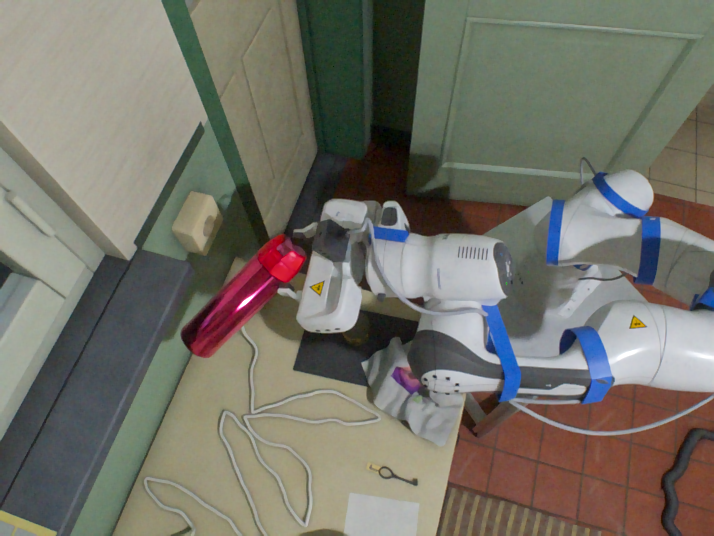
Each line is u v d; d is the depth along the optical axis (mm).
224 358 1048
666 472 1731
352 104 2017
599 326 665
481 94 1670
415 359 675
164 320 725
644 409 1824
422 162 2010
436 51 1533
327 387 1018
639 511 1681
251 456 964
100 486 839
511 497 1708
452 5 1390
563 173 1978
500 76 1595
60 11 527
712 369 631
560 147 1849
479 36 1478
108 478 857
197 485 943
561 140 1817
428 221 2177
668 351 637
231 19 1286
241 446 972
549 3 1351
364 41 1794
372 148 2349
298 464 957
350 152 2290
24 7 485
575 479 1728
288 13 1619
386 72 1976
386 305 1092
